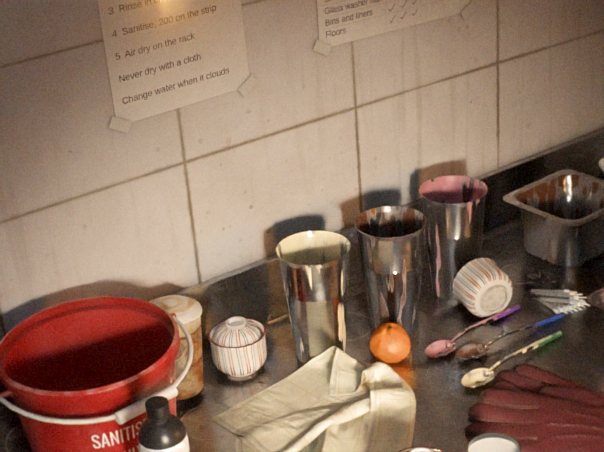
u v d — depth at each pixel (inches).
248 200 64.80
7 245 56.74
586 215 74.75
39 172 56.46
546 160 78.03
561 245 70.20
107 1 55.47
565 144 79.06
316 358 62.81
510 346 63.62
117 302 57.38
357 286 70.86
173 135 60.40
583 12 76.26
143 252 61.75
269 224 66.28
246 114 62.73
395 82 68.36
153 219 61.43
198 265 64.24
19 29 53.30
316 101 65.30
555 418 55.60
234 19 60.16
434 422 57.73
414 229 65.15
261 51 61.91
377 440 56.58
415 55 68.58
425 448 50.84
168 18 57.72
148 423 46.86
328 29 63.99
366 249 63.10
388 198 71.21
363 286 70.83
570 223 68.23
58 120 56.13
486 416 57.13
